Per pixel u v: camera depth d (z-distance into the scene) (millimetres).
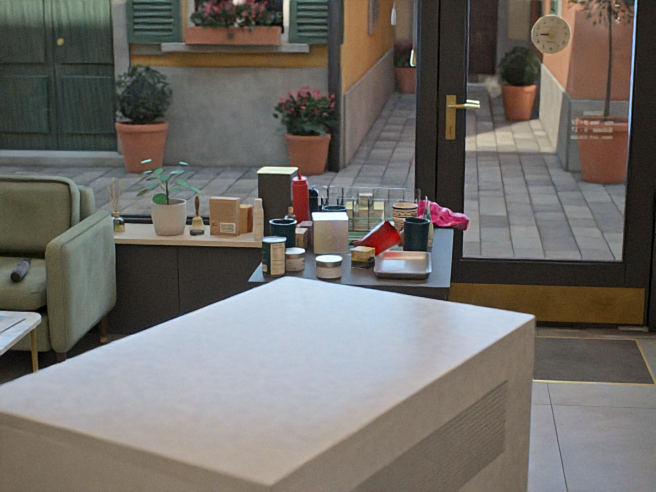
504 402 2345
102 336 5307
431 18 5232
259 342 2257
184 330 2333
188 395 1973
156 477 1745
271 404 1933
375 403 1938
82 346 5250
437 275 3288
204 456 1724
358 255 3361
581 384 4766
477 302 5518
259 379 2052
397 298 2563
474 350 2210
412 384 2027
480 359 2213
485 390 2253
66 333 4674
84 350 5194
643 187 5310
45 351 5179
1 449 1920
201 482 1701
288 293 2603
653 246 5353
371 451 1880
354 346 2234
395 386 2017
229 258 5280
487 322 2387
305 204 3823
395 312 2457
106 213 5179
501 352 2299
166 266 5324
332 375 2073
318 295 2587
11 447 1906
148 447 1756
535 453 4080
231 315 2435
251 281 3226
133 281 5358
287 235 3462
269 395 1974
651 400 4584
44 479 1878
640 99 5223
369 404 1933
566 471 3931
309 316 2429
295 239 3495
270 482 1636
